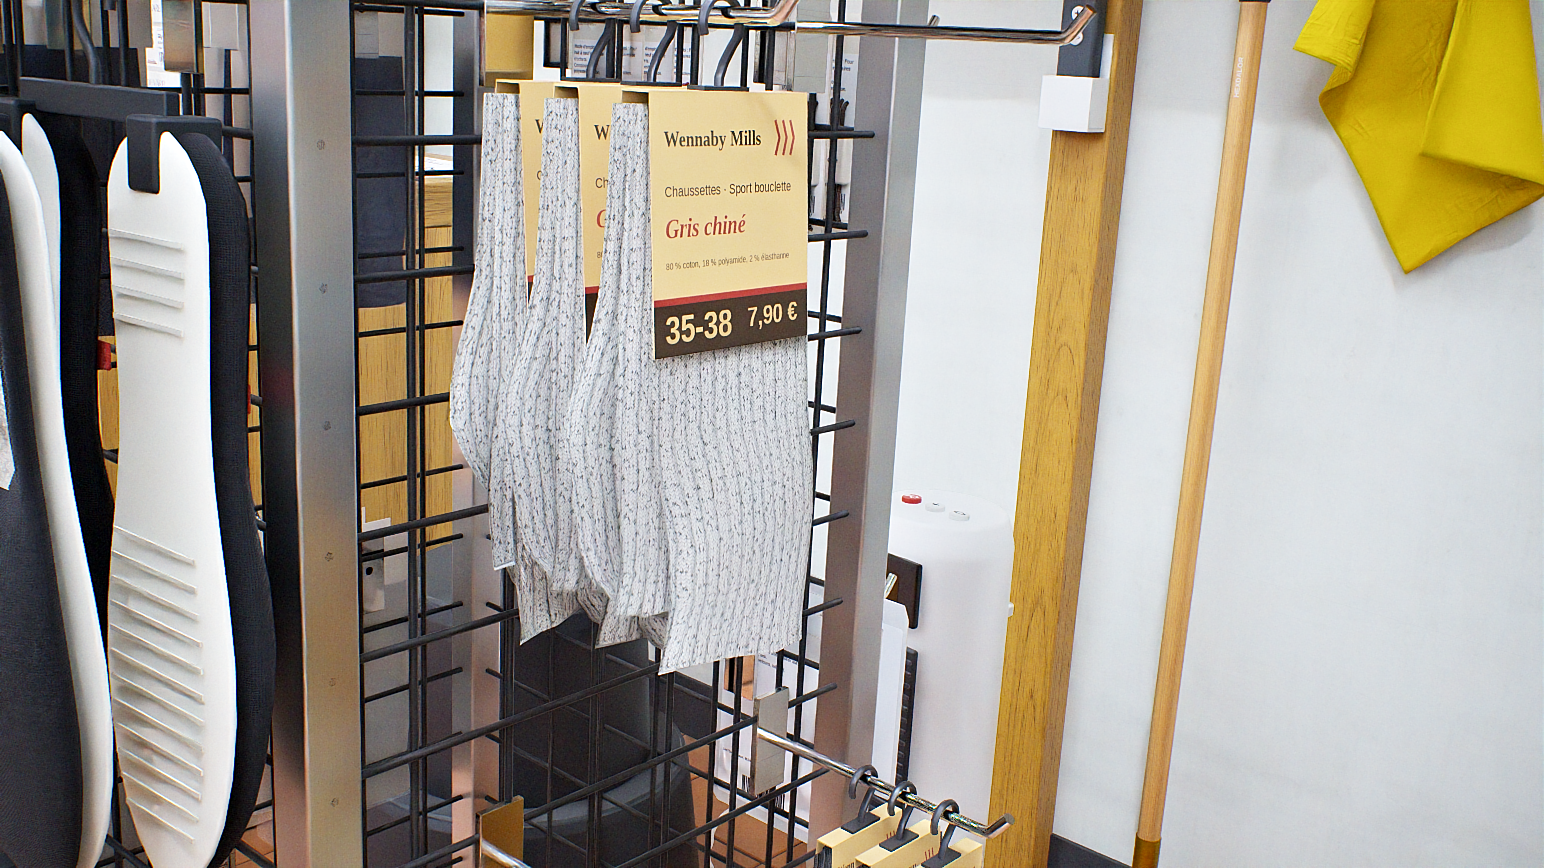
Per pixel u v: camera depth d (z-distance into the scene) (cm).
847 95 86.4
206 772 54.8
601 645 56.1
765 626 57.3
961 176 177.6
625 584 52.3
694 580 53.6
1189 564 159.0
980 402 180.6
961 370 181.8
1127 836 176.0
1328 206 149.3
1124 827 176.1
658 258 49.2
